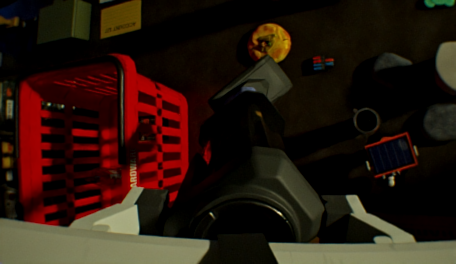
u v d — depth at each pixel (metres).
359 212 0.128
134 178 0.553
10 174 0.936
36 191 0.697
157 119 0.648
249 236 0.098
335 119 0.626
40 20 0.909
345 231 0.130
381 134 0.581
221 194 0.120
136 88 0.587
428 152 0.555
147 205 0.133
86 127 0.898
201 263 0.088
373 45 0.595
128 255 0.090
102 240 0.095
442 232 0.450
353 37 0.611
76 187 0.778
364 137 0.604
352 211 0.129
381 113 0.591
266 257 0.084
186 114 0.756
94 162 0.820
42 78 0.672
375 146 0.496
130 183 0.545
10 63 1.071
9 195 0.922
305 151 0.650
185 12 0.765
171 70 0.780
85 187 0.798
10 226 0.098
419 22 0.559
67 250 0.090
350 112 0.614
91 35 0.894
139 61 0.820
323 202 0.139
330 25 0.629
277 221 0.117
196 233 0.120
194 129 0.754
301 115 0.654
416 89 0.564
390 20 0.581
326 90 0.633
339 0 0.611
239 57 0.709
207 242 0.097
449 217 0.525
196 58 0.752
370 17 0.596
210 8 0.738
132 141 0.552
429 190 0.553
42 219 0.704
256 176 0.122
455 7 0.529
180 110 0.733
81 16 0.868
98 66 0.584
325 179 0.634
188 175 0.171
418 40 0.560
